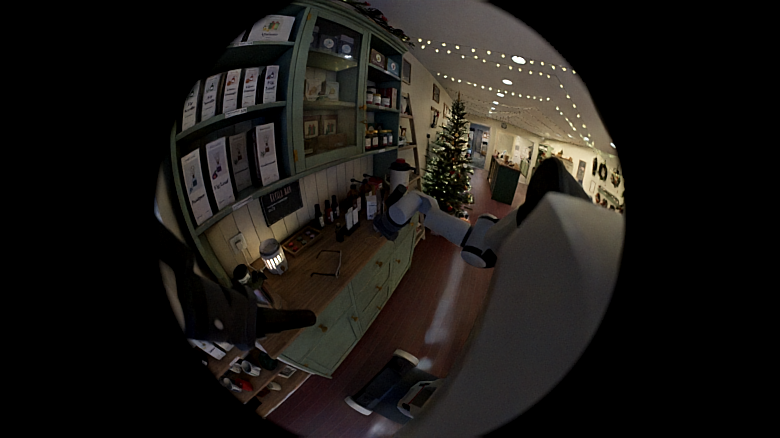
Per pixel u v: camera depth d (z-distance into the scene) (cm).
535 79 80.3
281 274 61.0
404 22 60.8
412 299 148.2
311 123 69.1
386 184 144.5
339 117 84.6
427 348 104.4
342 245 81.6
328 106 64.4
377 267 93.6
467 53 98.0
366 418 47.0
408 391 57.1
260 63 27.9
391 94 97.8
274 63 32.9
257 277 37.8
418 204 53.8
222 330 7.7
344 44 49.0
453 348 101.8
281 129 46.3
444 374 81.6
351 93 73.9
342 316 70.9
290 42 24.0
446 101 331.4
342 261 72.4
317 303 52.6
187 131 10.7
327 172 98.0
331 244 81.6
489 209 320.4
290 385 54.2
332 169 101.1
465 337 109.3
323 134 79.0
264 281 38.4
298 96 42.3
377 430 36.6
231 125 35.1
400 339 112.5
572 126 126.1
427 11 40.3
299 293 54.8
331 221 96.2
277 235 76.0
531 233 8.1
